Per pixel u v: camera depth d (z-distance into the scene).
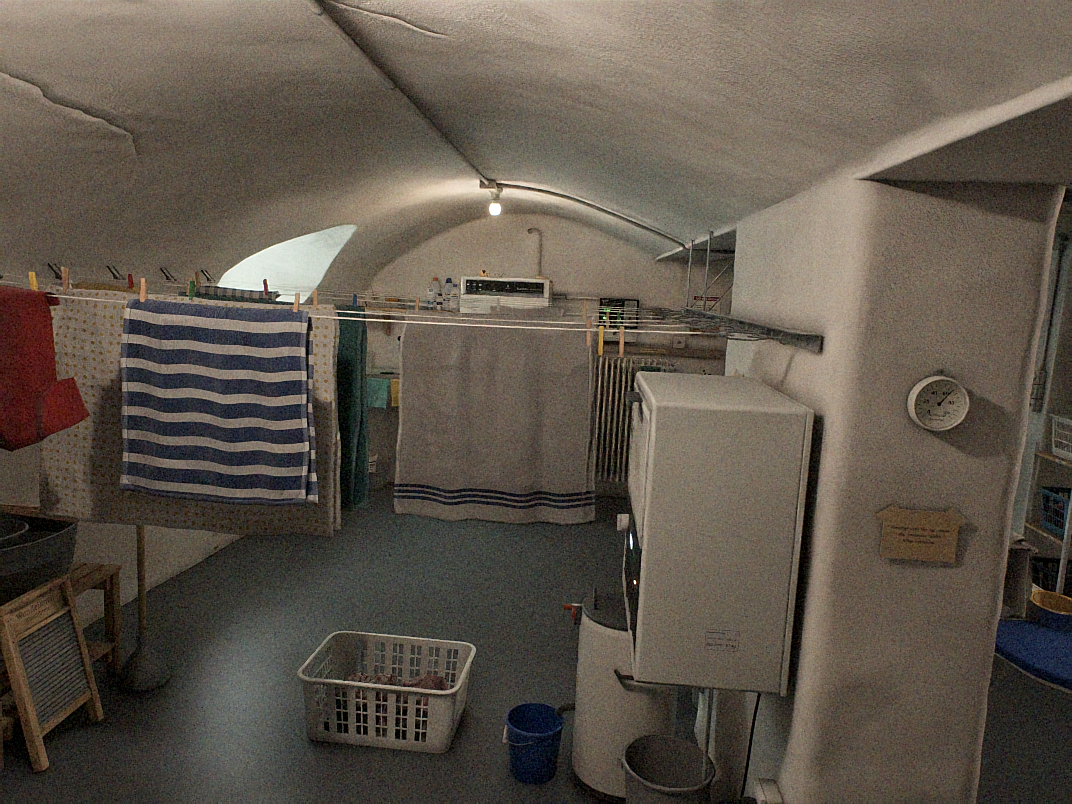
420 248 6.168
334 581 4.325
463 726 2.988
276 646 3.553
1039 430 5.324
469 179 4.188
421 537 5.122
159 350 1.939
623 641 2.482
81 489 2.361
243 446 1.972
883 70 1.061
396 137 3.038
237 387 1.947
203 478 1.985
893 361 1.579
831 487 1.637
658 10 1.161
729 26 1.116
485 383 2.578
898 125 1.233
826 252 1.723
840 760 1.711
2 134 2.043
